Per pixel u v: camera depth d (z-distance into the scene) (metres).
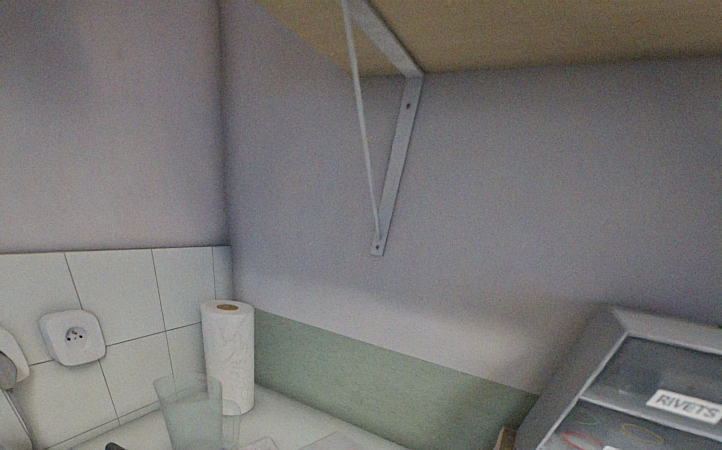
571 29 0.286
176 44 0.478
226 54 0.528
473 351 0.535
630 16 0.261
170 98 0.500
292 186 0.571
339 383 0.720
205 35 0.504
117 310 0.558
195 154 0.568
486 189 0.431
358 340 0.643
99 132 0.447
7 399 0.479
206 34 0.505
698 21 0.257
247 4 0.480
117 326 0.570
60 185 0.436
